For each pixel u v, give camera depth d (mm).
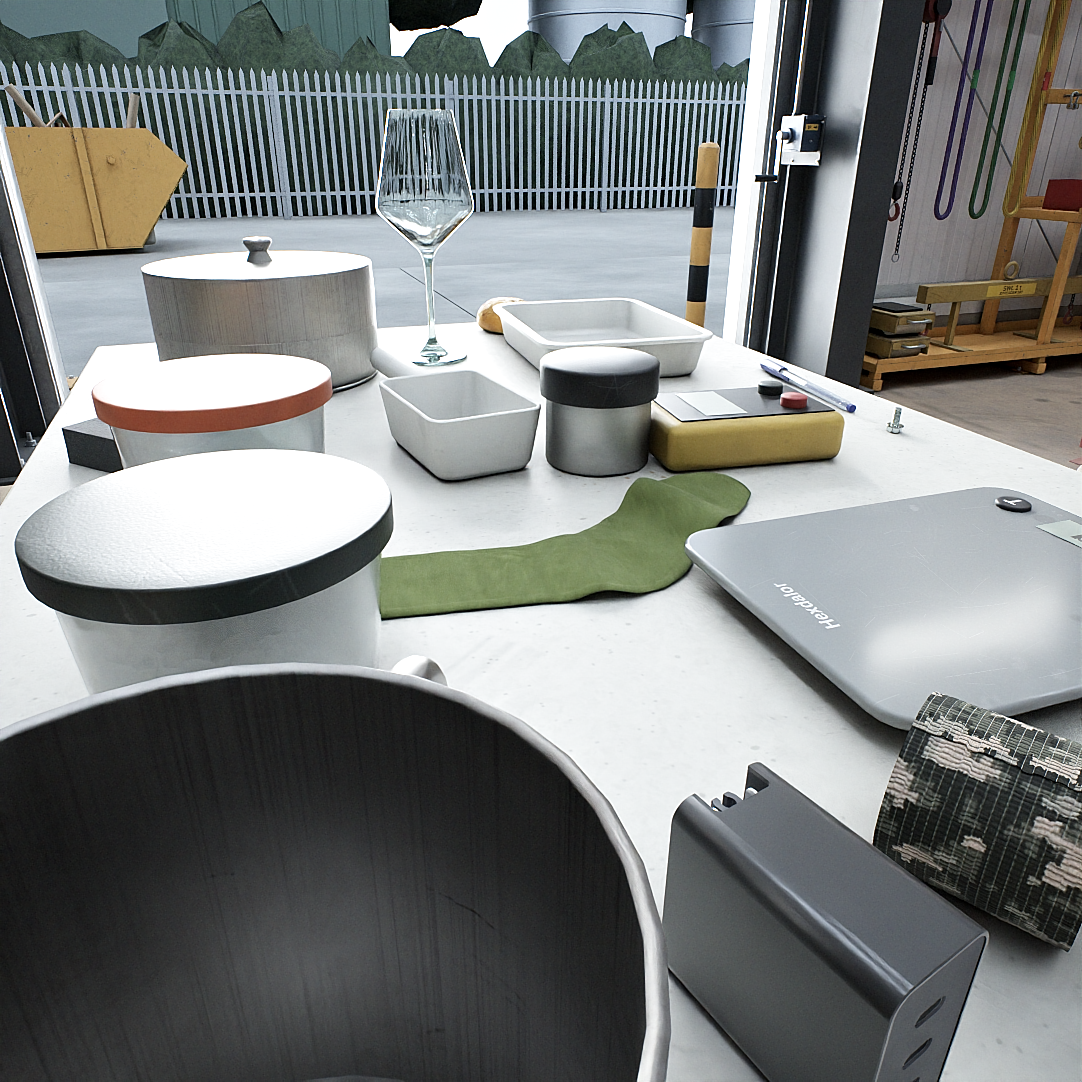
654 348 760
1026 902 208
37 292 3027
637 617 382
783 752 296
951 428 642
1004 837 209
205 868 155
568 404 526
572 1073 141
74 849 139
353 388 750
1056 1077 193
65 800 135
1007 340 4148
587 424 530
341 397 723
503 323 903
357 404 703
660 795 277
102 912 147
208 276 670
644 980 90
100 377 786
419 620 380
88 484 293
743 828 187
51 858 137
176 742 143
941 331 4217
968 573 383
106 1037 155
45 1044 145
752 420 550
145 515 268
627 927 103
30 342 2998
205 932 161
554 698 326
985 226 4316
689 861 194
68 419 663
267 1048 180
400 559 431
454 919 157
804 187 3645
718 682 335
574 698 326
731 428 545
